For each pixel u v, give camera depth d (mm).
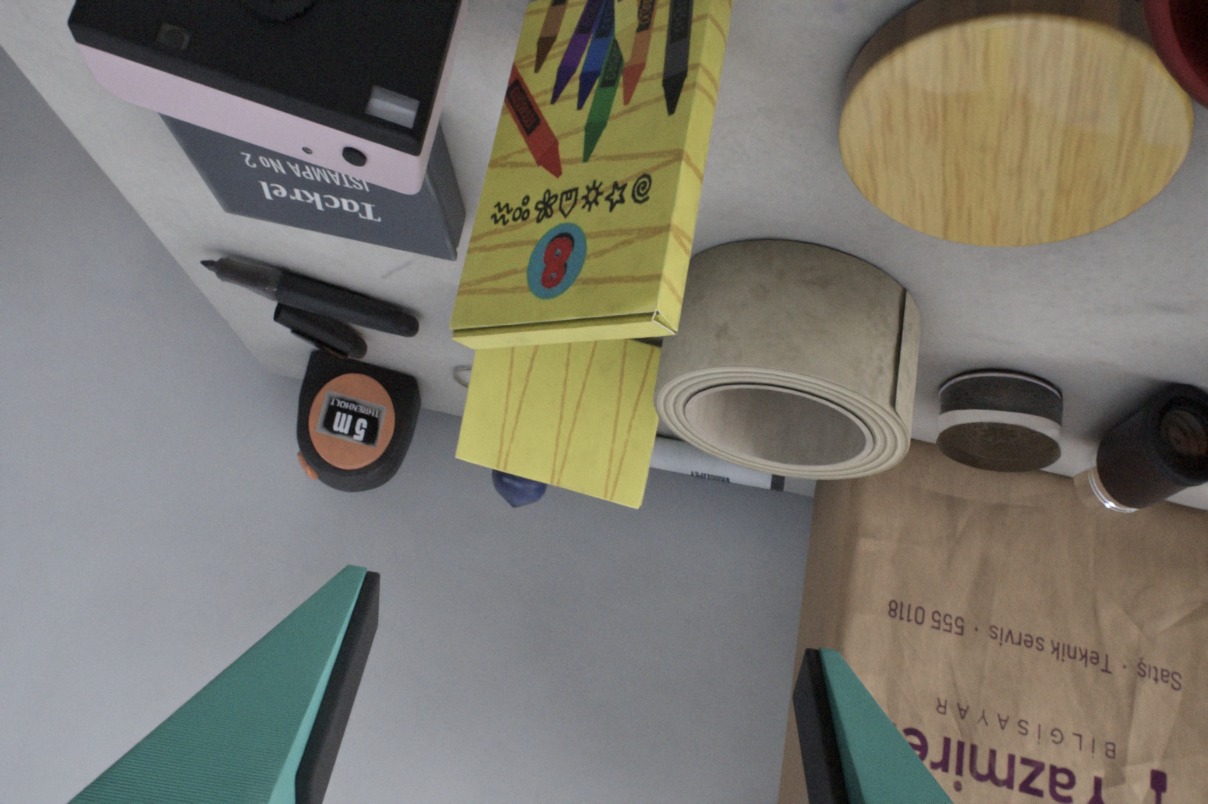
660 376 415
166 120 378
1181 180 308
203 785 98
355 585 131
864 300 384
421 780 621
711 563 655
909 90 281
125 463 690
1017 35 255
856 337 379
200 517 677
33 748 635
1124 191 297
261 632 652
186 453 691
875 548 509
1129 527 515
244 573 664
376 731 631
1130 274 357
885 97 286
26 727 639
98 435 697
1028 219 319
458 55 338
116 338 719
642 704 630
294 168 387
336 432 605
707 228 396
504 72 340
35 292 733
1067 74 262
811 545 593
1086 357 414
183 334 718
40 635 656
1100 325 390
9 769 632
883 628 498
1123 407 444
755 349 377
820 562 560
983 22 255
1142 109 267
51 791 627
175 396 704
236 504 679
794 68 305
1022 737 484
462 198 421
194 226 508
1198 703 490
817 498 599
